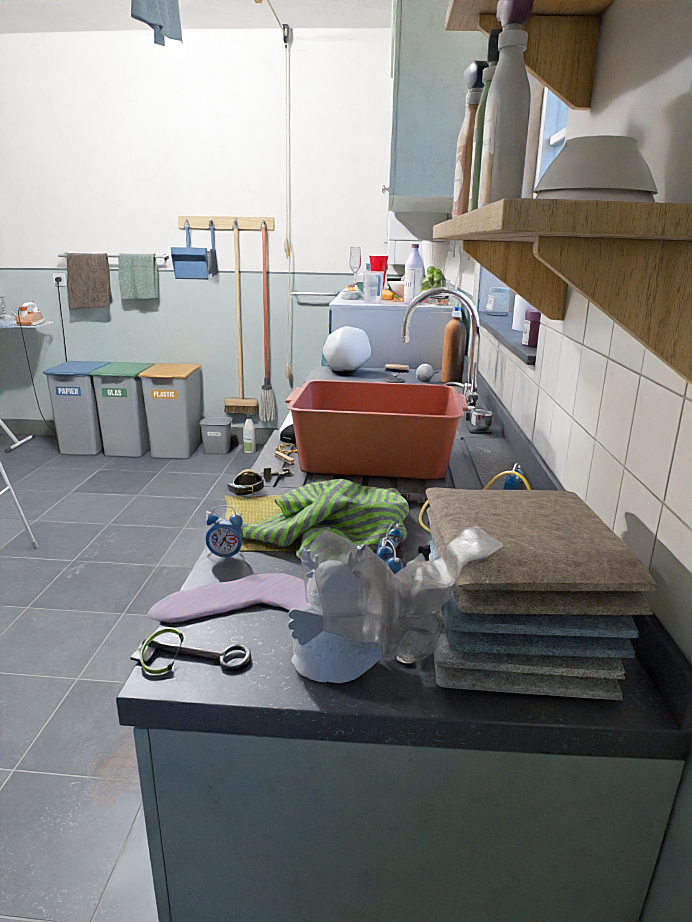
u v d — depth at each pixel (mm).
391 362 2595
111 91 3894
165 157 4004
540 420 1350
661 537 751
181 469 4054
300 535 1088
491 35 885
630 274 594
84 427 4212
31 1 3292
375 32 3696
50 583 2681
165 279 4262
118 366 4265
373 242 4095
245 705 686
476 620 669
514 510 794
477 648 679
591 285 600
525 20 747
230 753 707
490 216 568
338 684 723
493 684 700
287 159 3963
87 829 1553
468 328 2584
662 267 590
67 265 4174
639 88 876
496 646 677
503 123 767
